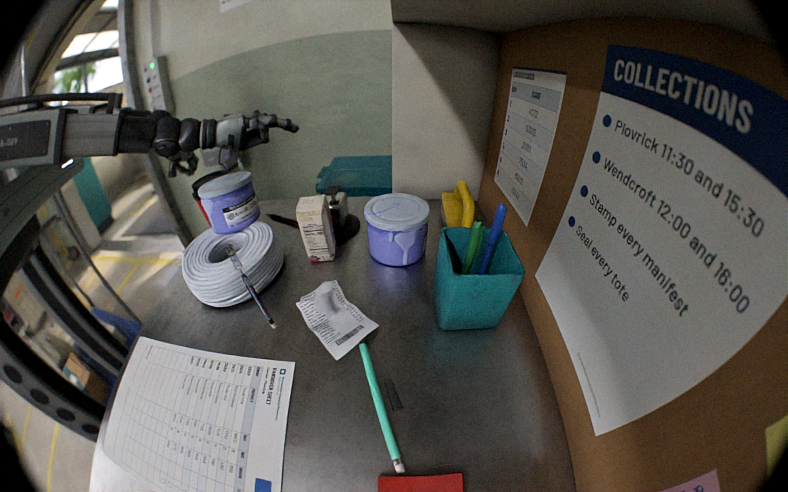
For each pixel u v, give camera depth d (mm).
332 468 168
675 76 63
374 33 756
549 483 141
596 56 131
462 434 196
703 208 69
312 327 288
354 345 269
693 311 75
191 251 315
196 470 131
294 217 483
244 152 1075
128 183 3011
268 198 1266
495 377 242
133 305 1081
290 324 293
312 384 235
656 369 96
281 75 846
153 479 97
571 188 214
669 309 96
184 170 557
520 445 179
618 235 151
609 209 161
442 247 274
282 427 193
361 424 206
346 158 963
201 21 573
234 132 350
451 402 224
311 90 909
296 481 152
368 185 764
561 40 169
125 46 441
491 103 394
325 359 260
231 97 876
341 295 322
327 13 680
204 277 273
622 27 87
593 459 125
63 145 104
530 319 299
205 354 242
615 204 153
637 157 121
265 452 169
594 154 171
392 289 343
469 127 429
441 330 293
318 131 1040
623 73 109
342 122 1018
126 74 557
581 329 193
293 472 159
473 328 289
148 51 567
